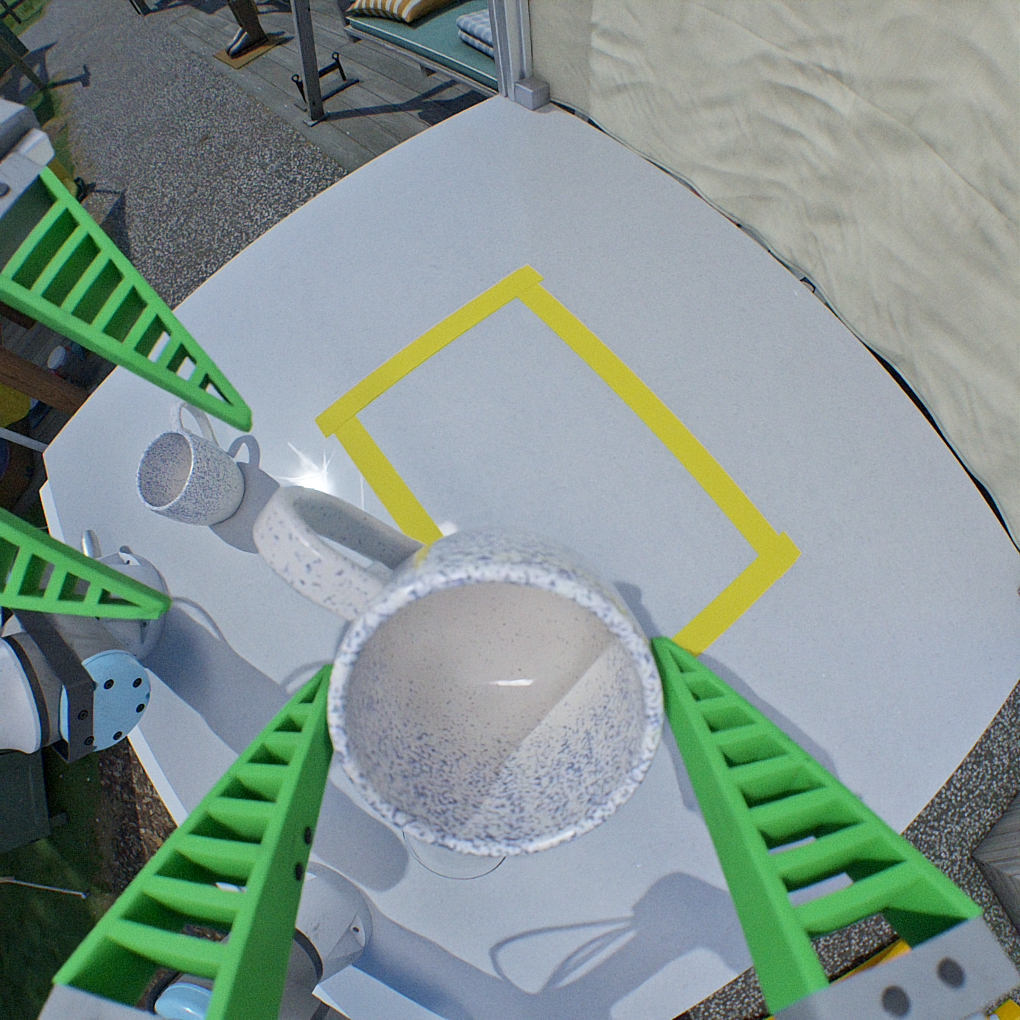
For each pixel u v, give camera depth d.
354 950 0.331
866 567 0.395
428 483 0.448
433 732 0.161
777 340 0.448
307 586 0.108
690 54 0.341
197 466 0.376
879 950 0.898
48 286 0.080
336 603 0.112
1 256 0.076
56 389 1.307
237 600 0.443
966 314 0.307
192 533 0.463
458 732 0.169
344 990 0.350
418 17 1.097
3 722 0.198
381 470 0.455
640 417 0.443
